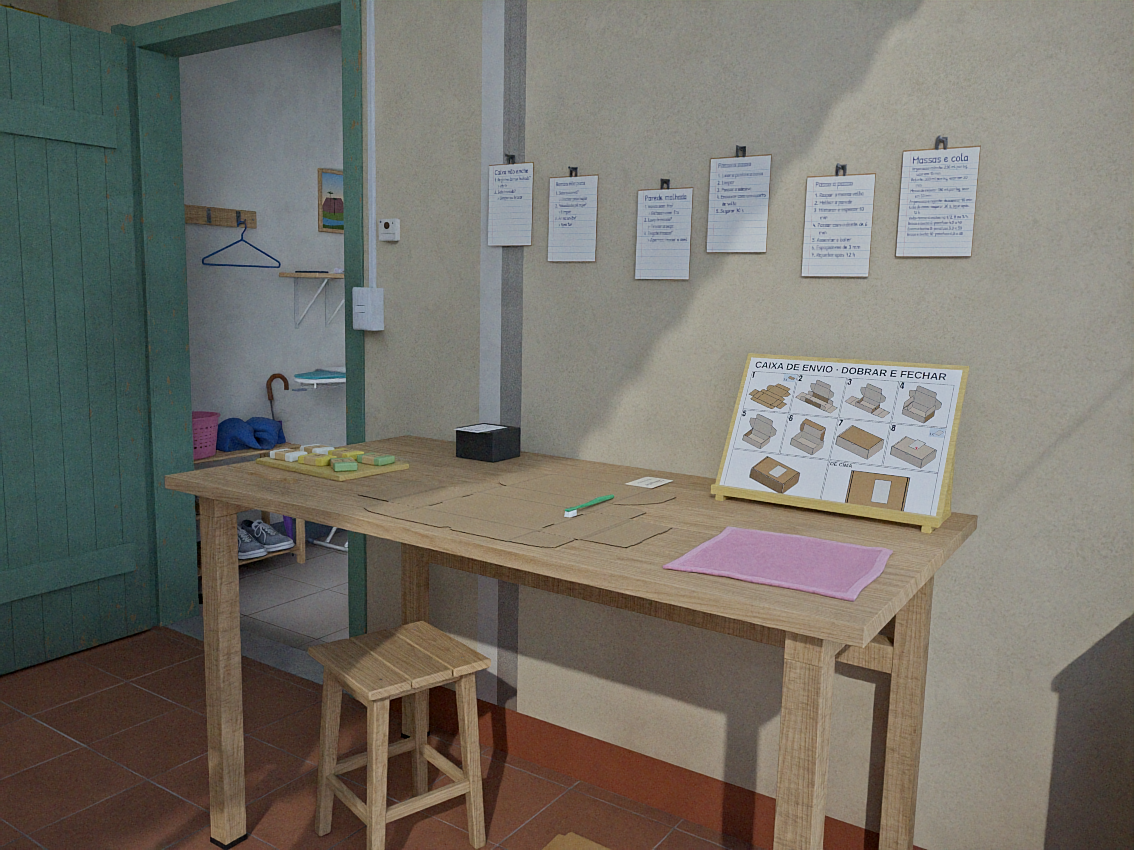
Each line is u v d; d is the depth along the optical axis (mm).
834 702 1989
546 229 2278
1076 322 1660
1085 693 1714
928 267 1790
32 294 2899
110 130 3039
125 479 3215
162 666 3052
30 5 3294
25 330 2894
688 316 2087
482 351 2431
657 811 2262
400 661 2017
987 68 1697
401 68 2486
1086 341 1654
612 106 2140
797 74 1893
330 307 4575
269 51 4141
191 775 2381
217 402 4089
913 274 1807
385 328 2620
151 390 3283
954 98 1734
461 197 2417
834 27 1842
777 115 1925
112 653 3151
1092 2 1596
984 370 1753
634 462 2207
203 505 1980
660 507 1785
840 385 1827
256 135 4126
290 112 4266
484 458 2218
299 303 4413
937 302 1788
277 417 4369
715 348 2059
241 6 2801
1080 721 1724
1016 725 1787
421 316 2539
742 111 1967
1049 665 1743
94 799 2261
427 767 2291
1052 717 1750
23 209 2853
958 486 1801
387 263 2590
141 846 2077
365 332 2666
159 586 3383
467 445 2244
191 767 2420
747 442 1879
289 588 3866
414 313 2552
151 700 2804
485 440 2211
